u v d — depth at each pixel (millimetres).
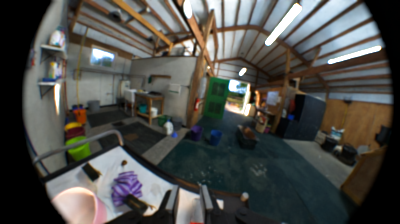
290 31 1728
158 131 1754
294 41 1959
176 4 604
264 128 2704
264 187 694
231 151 1574
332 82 1580
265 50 3747
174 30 2673
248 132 1960
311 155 1154
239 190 700
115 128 1206
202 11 1955
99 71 1407
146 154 994
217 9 1902
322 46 1113
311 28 1014
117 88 2253
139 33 2081
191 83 2113
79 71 773
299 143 1907
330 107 1746
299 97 2227
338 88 1351
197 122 2914
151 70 2357
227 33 3311
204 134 2157
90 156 127
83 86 982
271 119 3251
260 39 3217
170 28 2483
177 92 2091
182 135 1878
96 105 1329
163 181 221
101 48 1217
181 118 2194
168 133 1730
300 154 1308
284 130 2303
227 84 3494
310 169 745
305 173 707
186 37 3222
